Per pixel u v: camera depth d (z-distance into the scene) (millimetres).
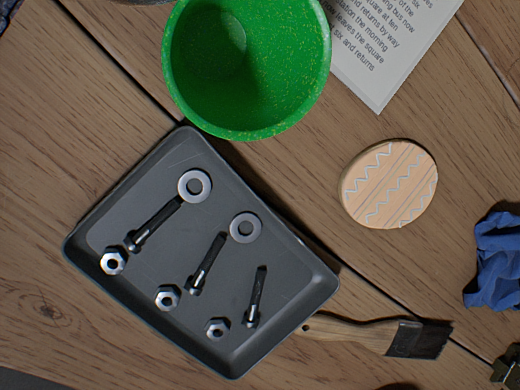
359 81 368
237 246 341
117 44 284
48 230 274
